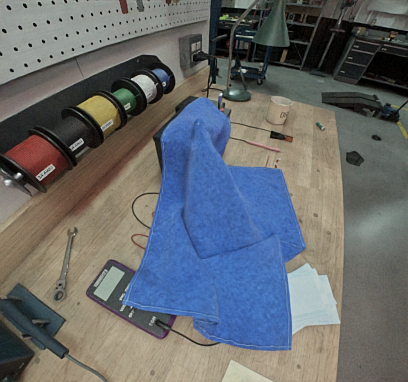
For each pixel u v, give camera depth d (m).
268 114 0.714
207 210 0.391
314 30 3.192
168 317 0.291
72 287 0.345
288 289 0.327
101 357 0.275
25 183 0.345
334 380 0.254
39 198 0.370
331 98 2.855
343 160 1.915
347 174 1.779
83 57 0.356
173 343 0.293
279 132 0.689
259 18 3.677
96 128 0.349
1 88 0.255
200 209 0.386
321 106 2.732
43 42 0.267
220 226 0.397
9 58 0.237
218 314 0.295
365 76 3.389
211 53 1.274
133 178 0.534
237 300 0.319
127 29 0.400
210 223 0.392
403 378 0.795
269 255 0.368
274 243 0.384
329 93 3.003
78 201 0.481
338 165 0.582
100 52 0.386
